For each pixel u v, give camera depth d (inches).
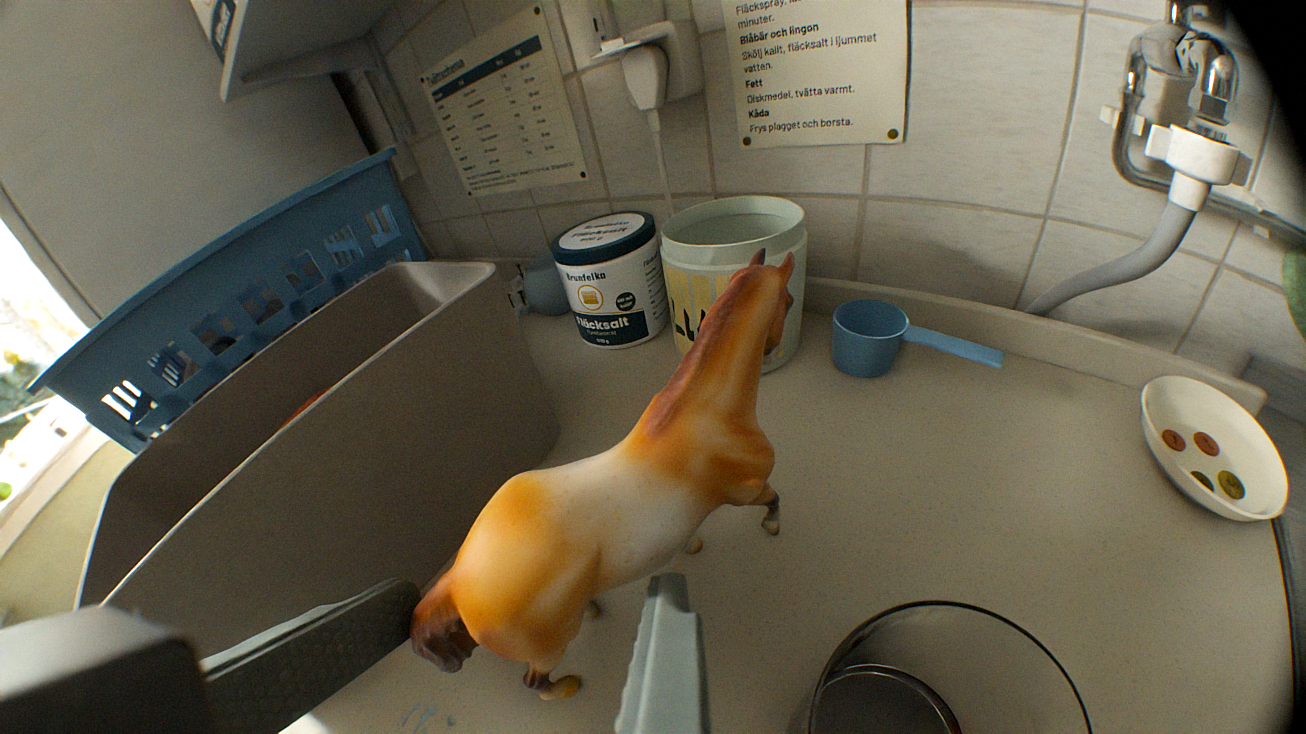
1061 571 5.73
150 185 16.88
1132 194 6.08
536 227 23.78
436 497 9.42
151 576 4.91
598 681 7.39
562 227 22.43
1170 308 6.65
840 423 10.10
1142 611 4.44
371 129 26.62
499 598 4.34
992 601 6.00
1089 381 8.14
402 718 7.68
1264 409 4.61
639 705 2.41
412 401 8.13
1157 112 4.38
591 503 4.71
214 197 20.09
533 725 7.07
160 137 16.26
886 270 13.07
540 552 4.33
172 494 9.57
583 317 14.96
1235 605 3.20
